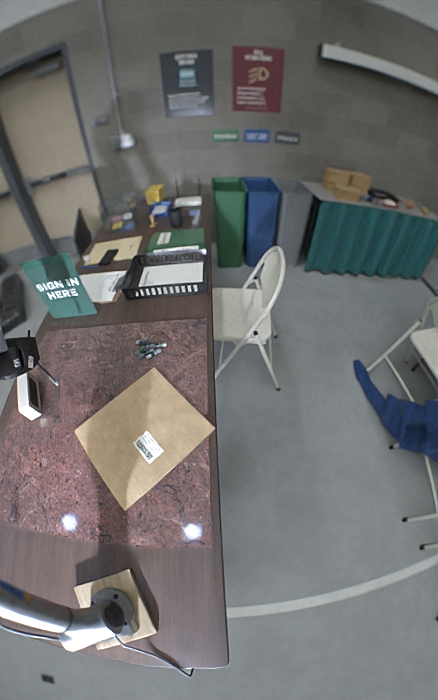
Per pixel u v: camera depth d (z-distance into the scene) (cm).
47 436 59.4
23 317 192.9
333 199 172.9
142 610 35.2
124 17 81.3
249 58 117.7
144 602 36.7
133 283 100.0
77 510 48.3
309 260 213.7
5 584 17.5
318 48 105.5
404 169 185.1
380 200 179.2
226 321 127.0
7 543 40.6
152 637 32.5
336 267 222.1
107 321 86.9
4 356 39.4
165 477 54.6
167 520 48.6
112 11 75.3
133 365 74.4
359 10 74.5
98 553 43.0
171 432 61.2
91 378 71.5
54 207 214.8
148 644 31.4
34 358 49.3
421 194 204.4
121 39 95.3
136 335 81.9
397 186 201.8
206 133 169.2
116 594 36.3
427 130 146.7
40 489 50.3
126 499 50.6
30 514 46.0
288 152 184.5
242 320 127.3
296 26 93.9
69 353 77.6
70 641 22.0
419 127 146.5
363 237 193.0
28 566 38.3
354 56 103.2
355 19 81.5
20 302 201.5
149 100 140.4
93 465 55.5
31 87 112.4
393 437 122.4
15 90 109.0
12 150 152.3
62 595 35.7
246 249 222.4
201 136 171.1
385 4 64.8
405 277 224.6
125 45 99.9
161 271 104.5
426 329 124.0
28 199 195.7
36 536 43.2
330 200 170.5
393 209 173.6
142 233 131.1
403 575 82.4
